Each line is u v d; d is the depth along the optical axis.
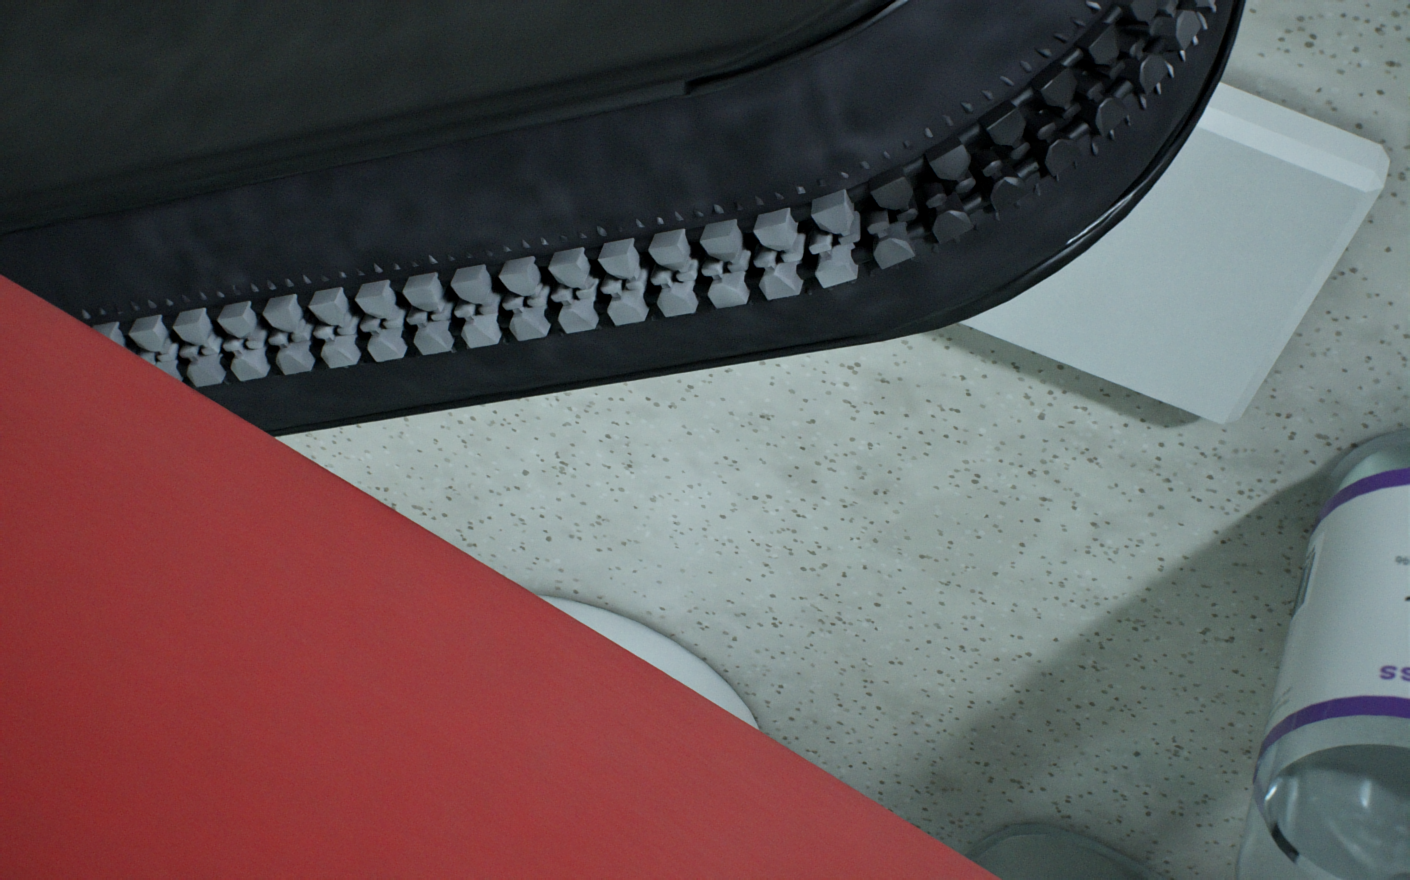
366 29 0.253
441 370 0.255
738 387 0.495
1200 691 0.516
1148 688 0.519
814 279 0.236
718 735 0.063
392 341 0.251
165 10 0.270
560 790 0.054
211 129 0.254
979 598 0.514
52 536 0.051
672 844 0.054
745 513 0.515
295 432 0.269
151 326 0.257
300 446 0.532
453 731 0.053
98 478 0.055
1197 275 0.443
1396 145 0.430
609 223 0.238
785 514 0.512
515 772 0.053
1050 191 0.234
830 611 0.526
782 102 0.229
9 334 0.059
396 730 0.052
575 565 0.535
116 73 0.266
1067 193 0.235
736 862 0.056
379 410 0.263
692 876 0.054
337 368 0.257
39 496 0.052
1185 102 0.239
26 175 0.262
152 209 0.254
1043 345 0.460
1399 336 0.453
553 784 0.054
